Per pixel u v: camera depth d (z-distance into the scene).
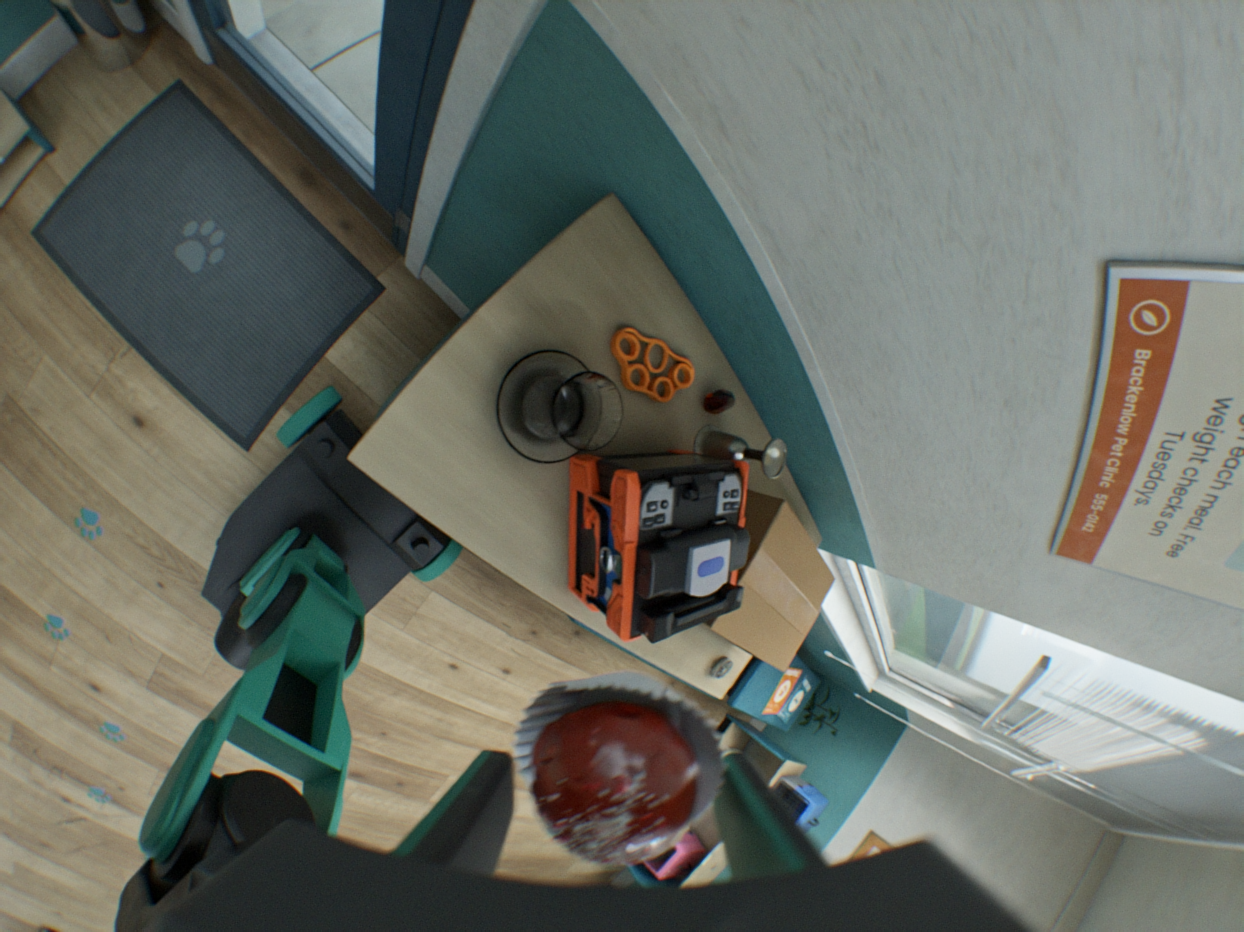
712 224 0.340
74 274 0.484
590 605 0.384
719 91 0.220
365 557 0.946
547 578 0.408
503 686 1.429
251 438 0.865
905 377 0.324
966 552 0.437
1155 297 0.101
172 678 0.774
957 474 0.358
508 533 0.376
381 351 1.023
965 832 1.235
